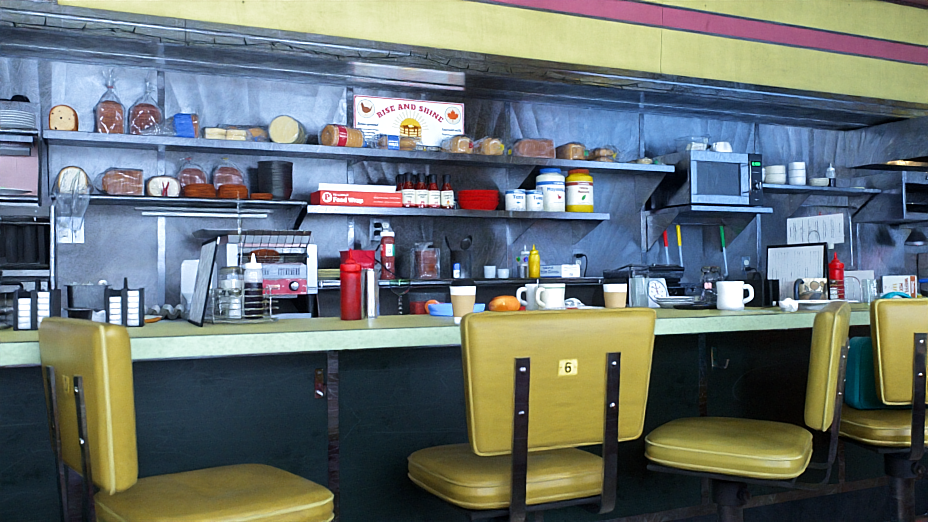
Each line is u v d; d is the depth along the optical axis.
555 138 4.686
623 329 1.726
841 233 3.131
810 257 3.103
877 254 5.738
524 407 1.631
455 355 2.314
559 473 1.751
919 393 2.186
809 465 2.171
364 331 1.955
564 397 1.676
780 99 4.779
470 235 4.255
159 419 1.988
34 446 1.876
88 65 3.691
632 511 2.546
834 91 4.982
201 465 2.025
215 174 3.805
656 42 4.425
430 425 2.277
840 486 2.909
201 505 1.489
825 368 1.876
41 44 3.414
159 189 3.579
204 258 2.310
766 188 5.048
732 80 4.654
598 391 1.710
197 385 2.026
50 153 3.619
